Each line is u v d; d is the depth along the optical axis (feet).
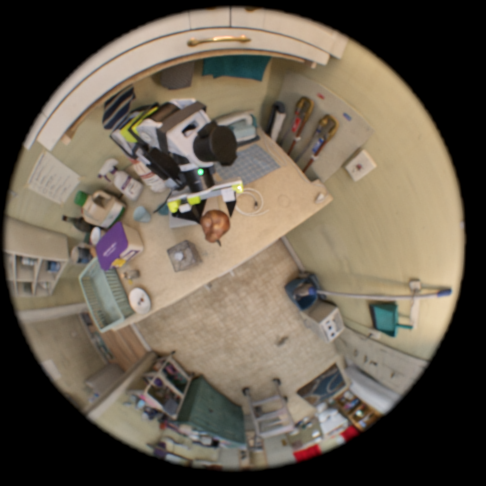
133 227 1.749
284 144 2.126
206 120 0.552
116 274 1.570
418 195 0.462
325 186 1.889
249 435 1.639
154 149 0.938
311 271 3.906
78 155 0.760
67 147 0.526
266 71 1.022
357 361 2.409
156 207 1.799
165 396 2.253
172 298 1.603
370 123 0.606
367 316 1.905
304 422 2.613
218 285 4.534
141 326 4.174
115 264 1.309
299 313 4.367
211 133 0.478
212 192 0.879
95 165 1.109
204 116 0.529
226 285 4.537
